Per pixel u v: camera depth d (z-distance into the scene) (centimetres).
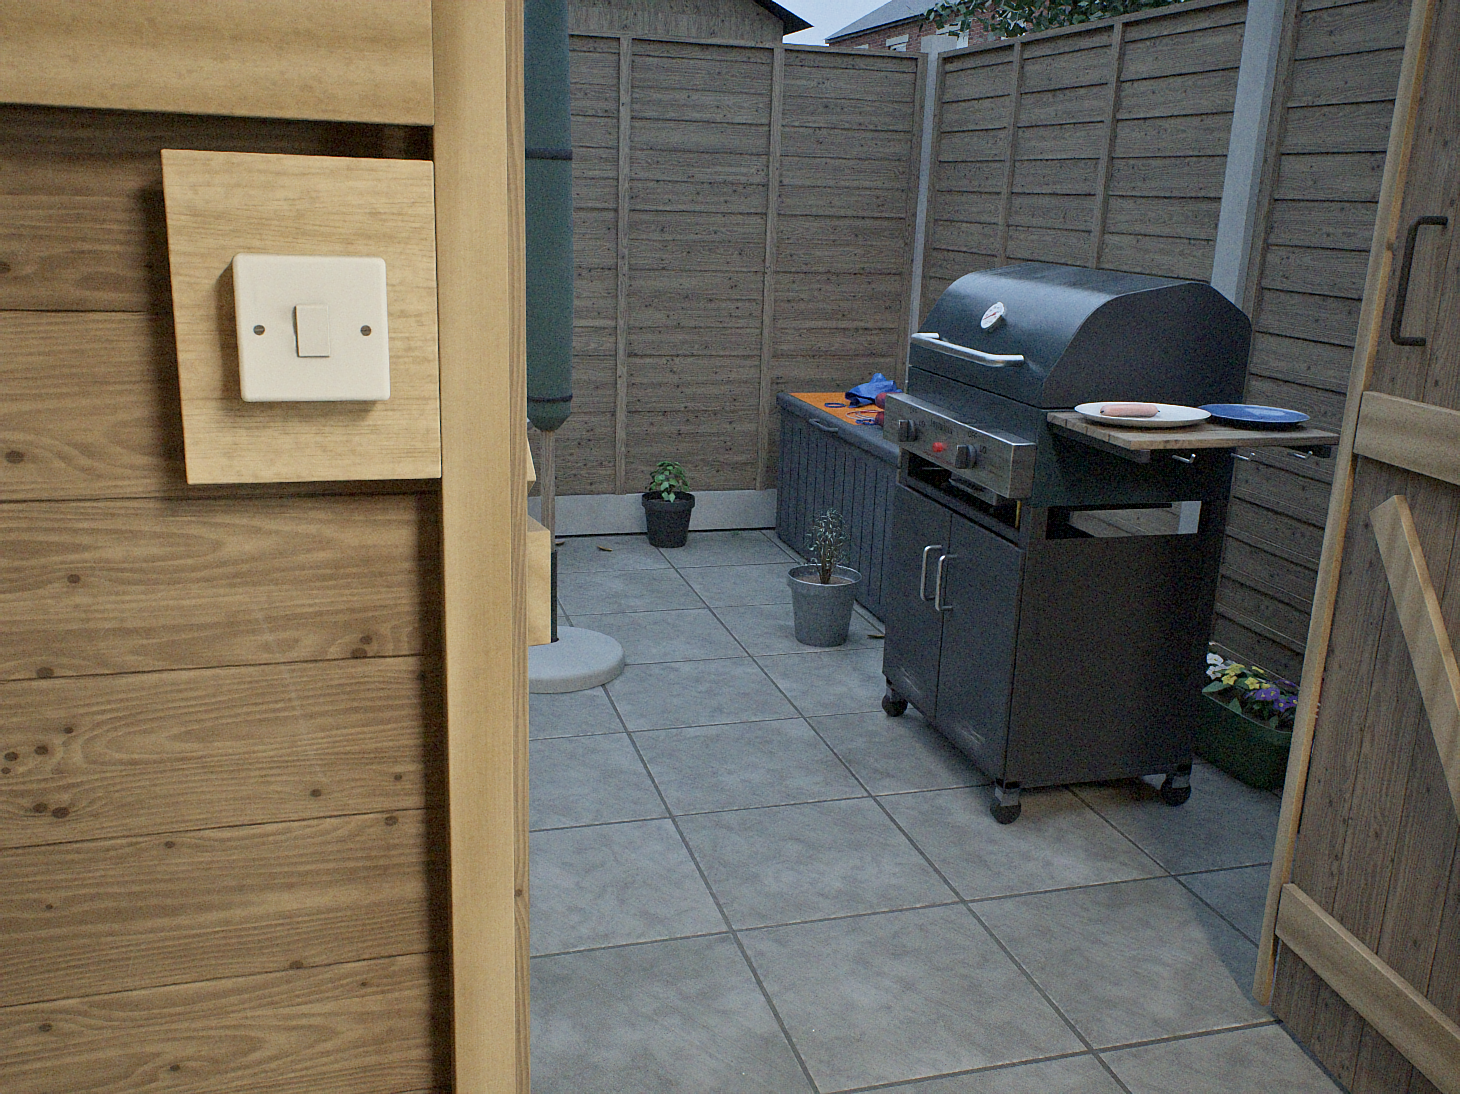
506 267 83.8
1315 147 304.5
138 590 87.0
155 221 81.5
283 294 77.3
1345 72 295.3
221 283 79.3
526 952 105.3
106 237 81.0
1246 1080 202.0
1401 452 181.3
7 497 83.3
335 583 90.5
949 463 282.8
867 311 510.0
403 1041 101.3
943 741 322.2
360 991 99.2
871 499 410.5
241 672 90.3
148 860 92.0
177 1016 95.6
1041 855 268.3
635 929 236.1
